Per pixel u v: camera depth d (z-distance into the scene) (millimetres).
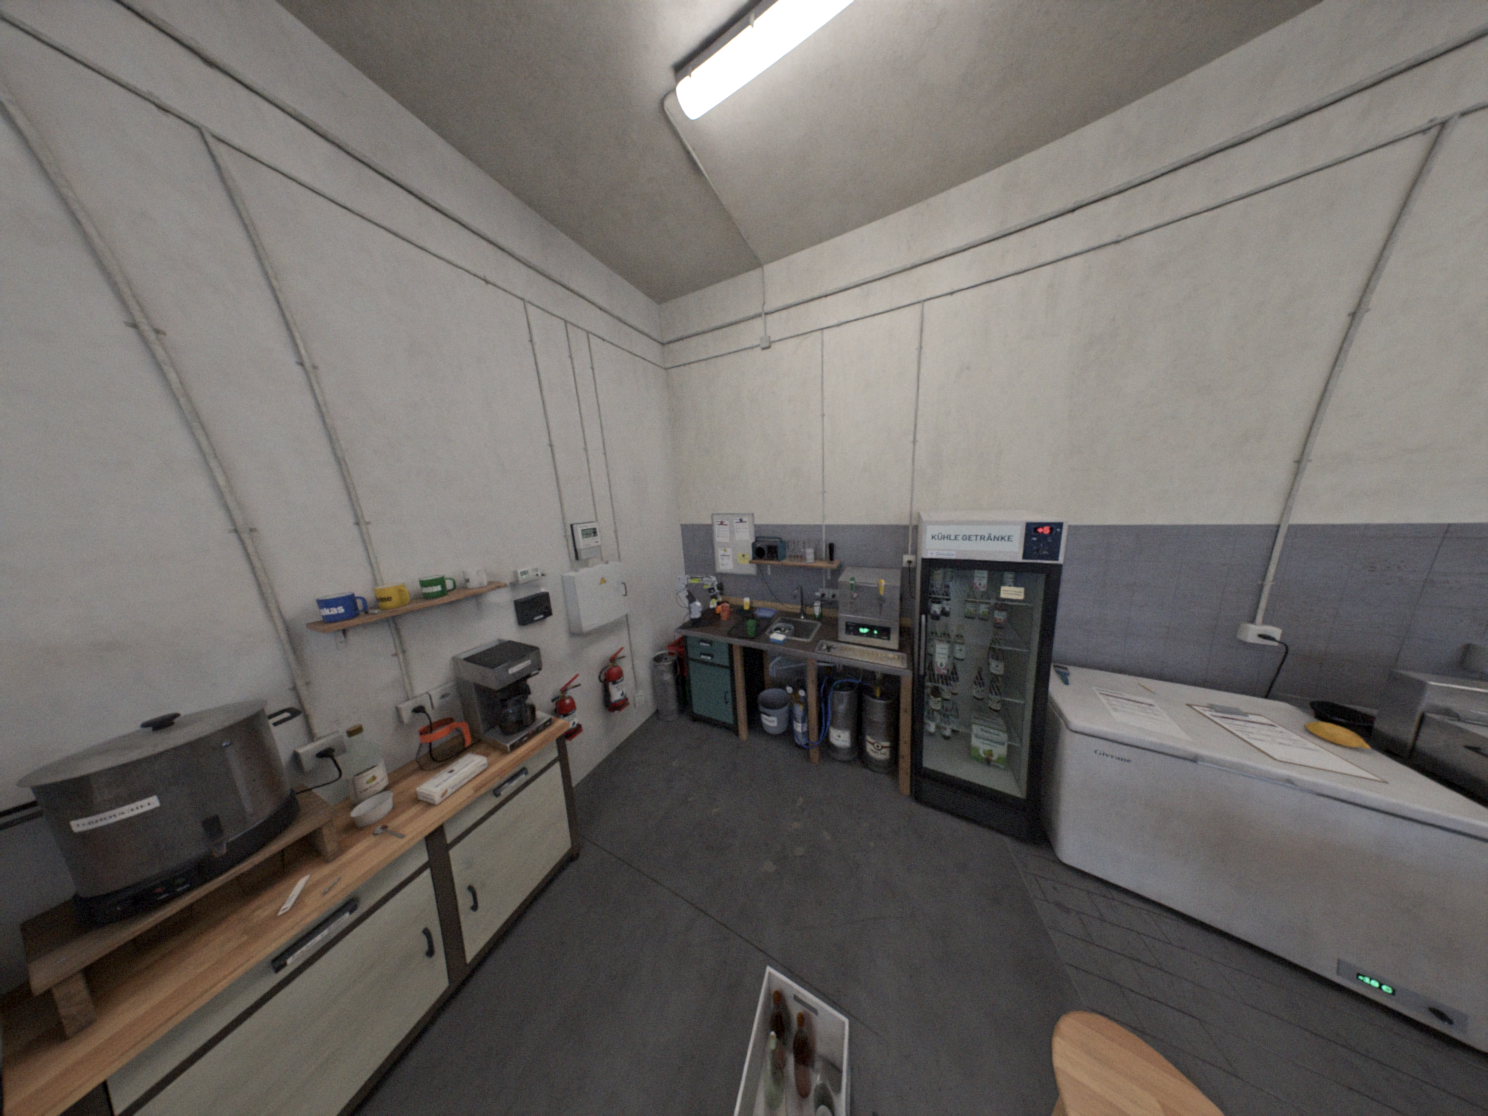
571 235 2125
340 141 1352
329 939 1109
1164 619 1903
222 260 1162
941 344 2079
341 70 1392
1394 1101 1262
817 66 1387
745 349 2610
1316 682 1752
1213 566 1794
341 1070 1176
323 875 1129
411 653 1521
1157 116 1638
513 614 1882
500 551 1812
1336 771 1364
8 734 972
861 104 1515
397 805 1331
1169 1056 1267
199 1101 986
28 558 970
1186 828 1502
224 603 1156
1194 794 1467
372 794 1361
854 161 1743
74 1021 912
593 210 1953
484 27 1290
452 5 1251
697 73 1341
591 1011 1353
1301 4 1473
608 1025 1319
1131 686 1826
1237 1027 1338
